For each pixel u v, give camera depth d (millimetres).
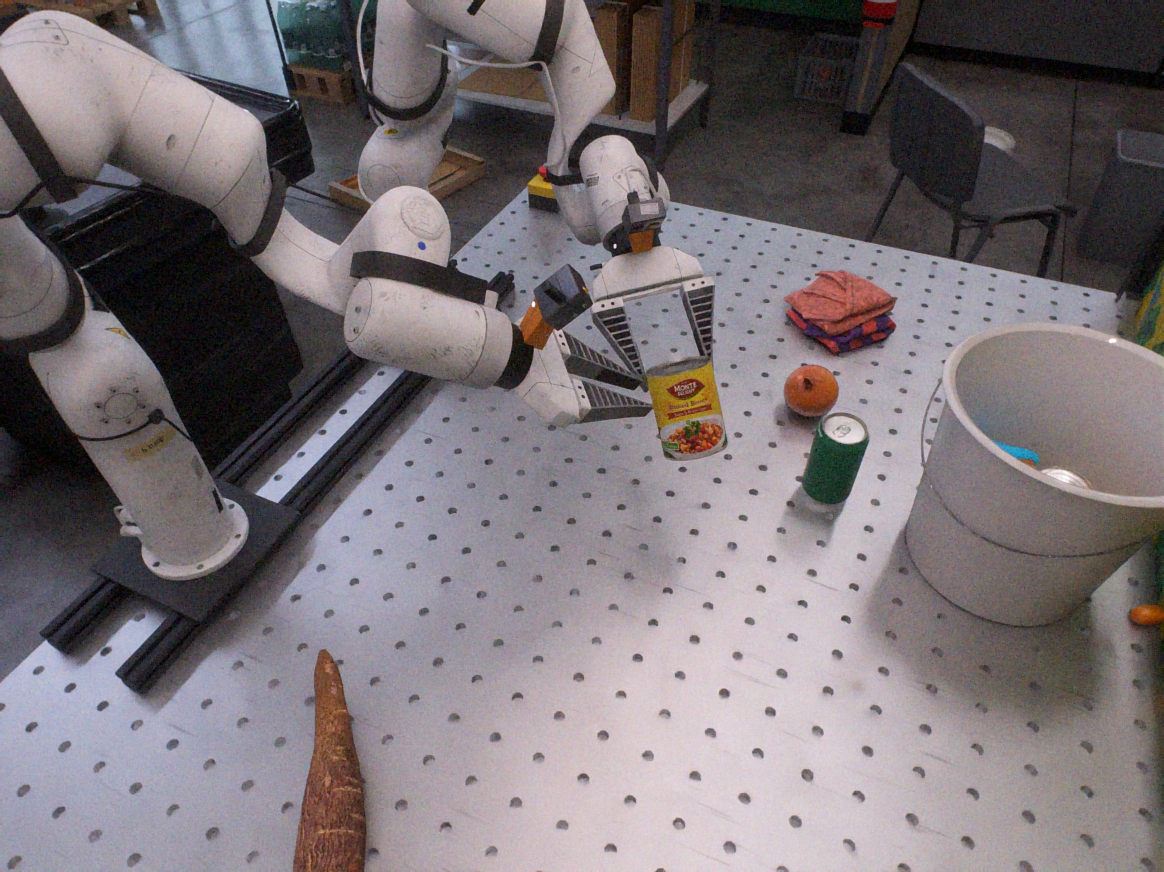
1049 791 774
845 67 4025
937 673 866
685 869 729
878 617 918
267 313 2270
